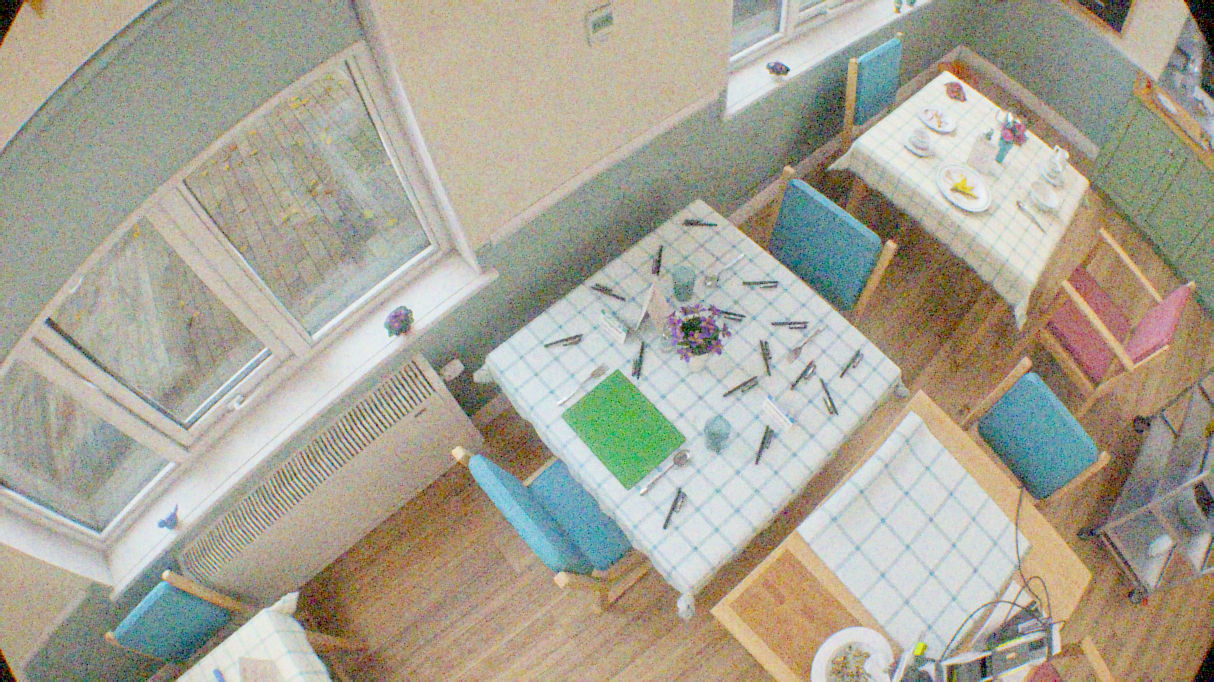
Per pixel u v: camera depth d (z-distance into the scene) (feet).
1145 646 5.361
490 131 4.941
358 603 7.217
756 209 9.572
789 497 5.138
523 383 5.843
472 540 7.566
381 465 6.447
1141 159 7.739
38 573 3.666
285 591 6.720
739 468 5.262
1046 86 9.986
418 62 3.959
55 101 2.132
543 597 7.152
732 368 5.724
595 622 6.954
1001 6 9.637
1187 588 5.548
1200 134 6.395
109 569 4.834
